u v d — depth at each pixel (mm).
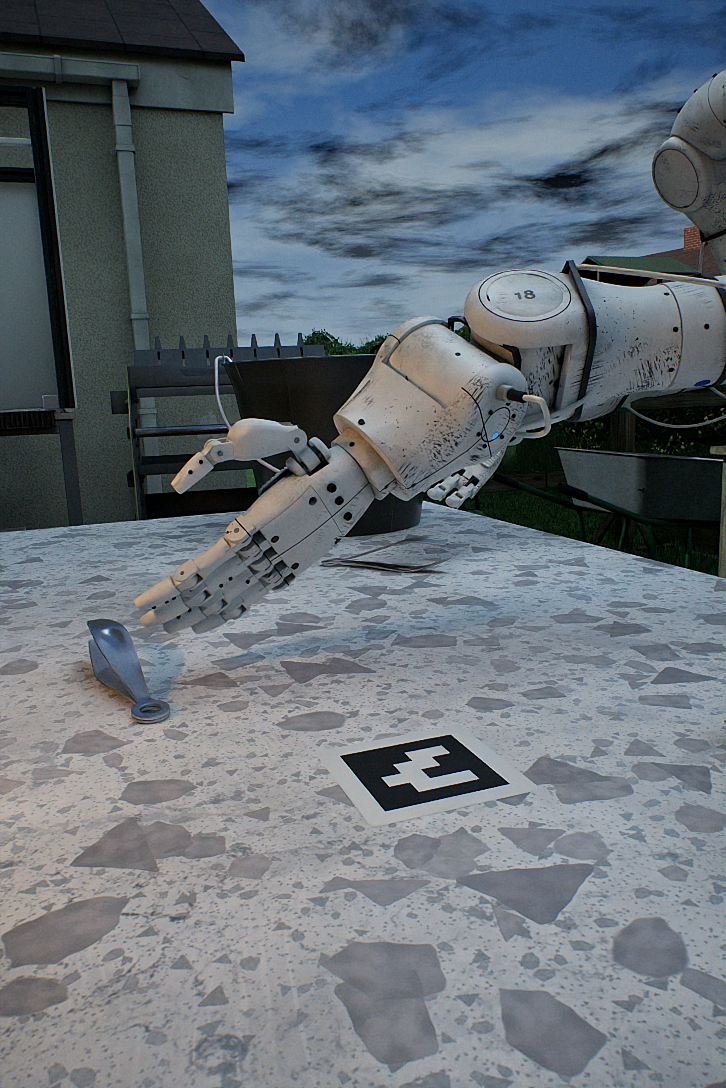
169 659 633
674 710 498
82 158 3598
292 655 631
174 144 3713
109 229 3681
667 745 451
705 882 328
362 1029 260
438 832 373
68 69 3407
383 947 298
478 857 352
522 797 401
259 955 296
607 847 355
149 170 3696
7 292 2921
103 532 1248
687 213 1105
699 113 985
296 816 392
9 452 3694
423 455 563
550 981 277
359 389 591
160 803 409
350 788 417
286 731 490
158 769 447
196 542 1131
